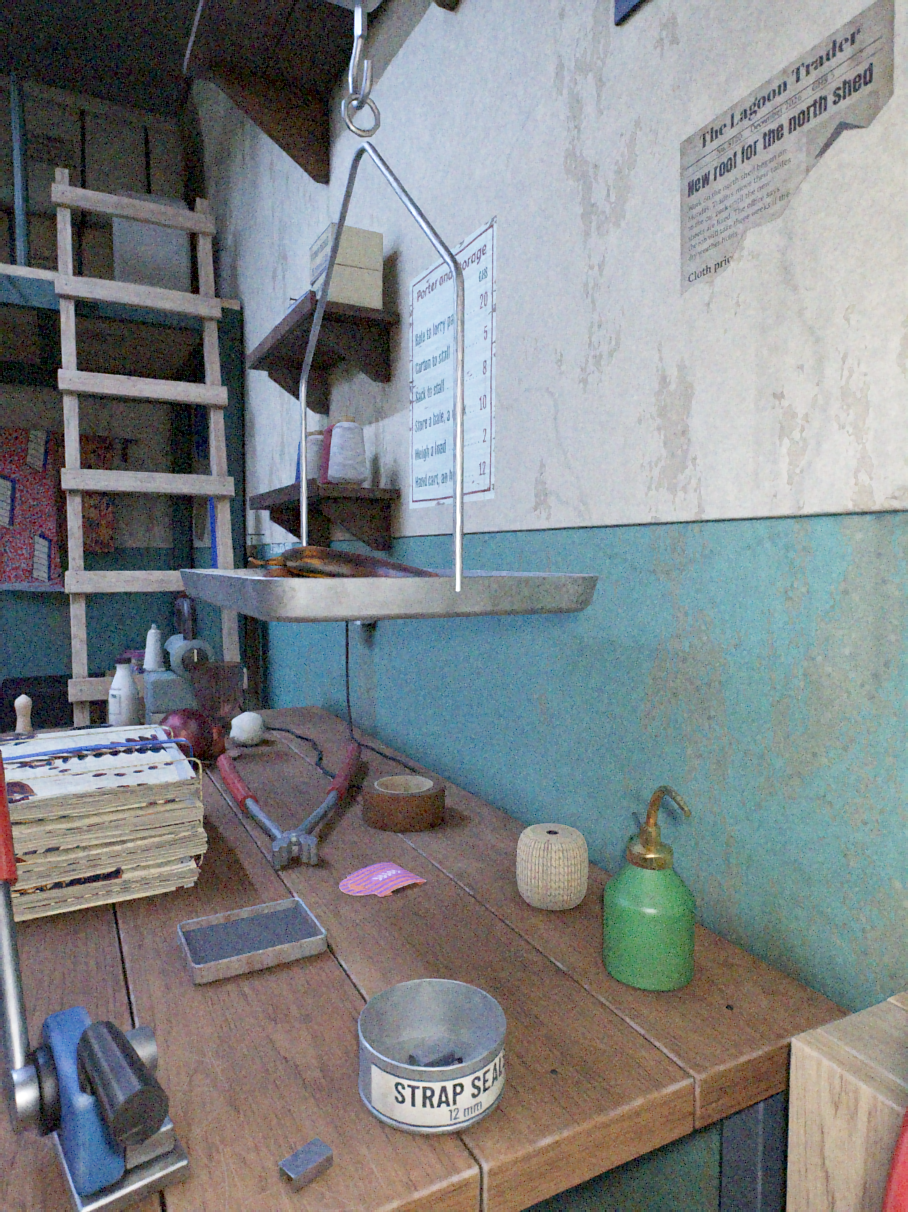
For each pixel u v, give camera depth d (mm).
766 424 689
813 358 645
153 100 3353
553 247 971
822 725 647
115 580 2088
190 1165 459
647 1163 859
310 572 679
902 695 585
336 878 864
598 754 916
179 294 2330
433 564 1302
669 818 812
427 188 1285
